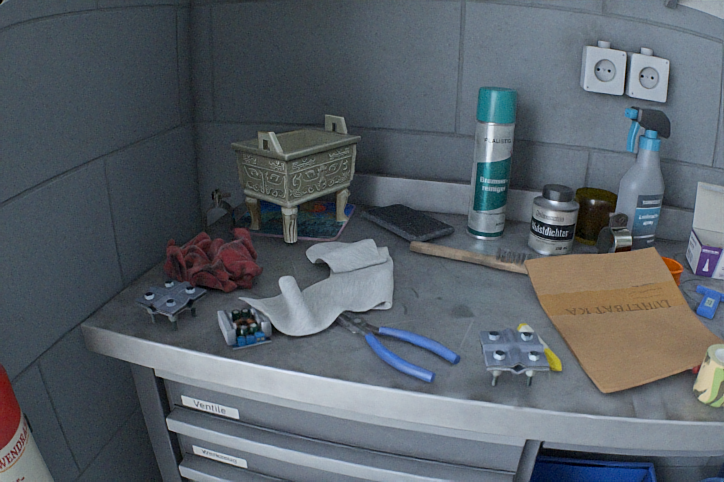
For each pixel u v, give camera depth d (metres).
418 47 0.932
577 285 0.706
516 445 0.544
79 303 0.812
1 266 0.630
